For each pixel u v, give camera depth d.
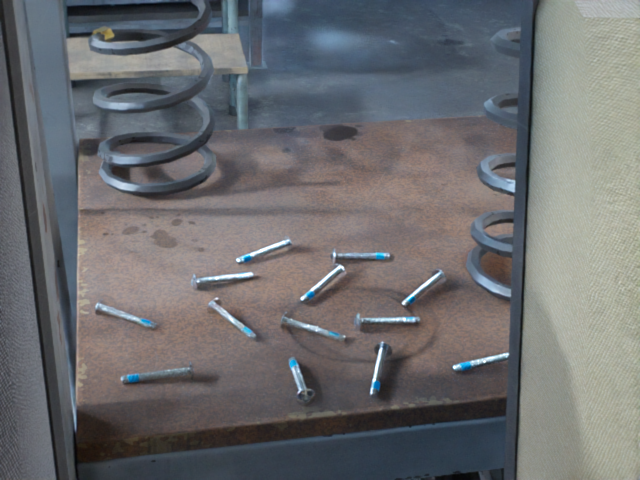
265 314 0.833
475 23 3.358
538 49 0.352
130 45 0.915
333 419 0.730
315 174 1.046
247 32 3.232
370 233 0.947
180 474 0.726
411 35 3.245
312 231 0.948
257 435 0.724
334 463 0.748
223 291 0.860
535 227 0.364
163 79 2.887
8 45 0.317
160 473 0.722
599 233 0.327
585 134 0.328
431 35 3.250
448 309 0.845
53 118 1.041
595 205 0.327
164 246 0.919
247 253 0.912
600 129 0.323
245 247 0.921
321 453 0.741
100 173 1.017
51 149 1.057
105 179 1.004
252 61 2.962
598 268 0.329
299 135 1.124
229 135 1.120
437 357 0.790
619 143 0.319
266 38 3.190
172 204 0.985
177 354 0.785
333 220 0.966
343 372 0.771
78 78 2.336
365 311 0.840
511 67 3.030
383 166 1.065
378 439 0.745
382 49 3.132
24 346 0.320
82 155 1.070
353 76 2.940
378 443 0.747
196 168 1.051
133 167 1.049
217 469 0.730
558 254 0.350
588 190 0.328
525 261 0.373
